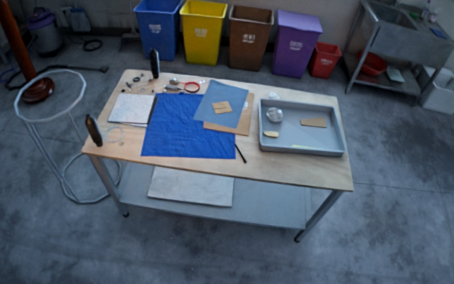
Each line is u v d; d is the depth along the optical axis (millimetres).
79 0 2721
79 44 2965
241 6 2505
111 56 2824
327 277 1571
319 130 1320
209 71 2736
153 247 1633
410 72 2761
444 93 2465
